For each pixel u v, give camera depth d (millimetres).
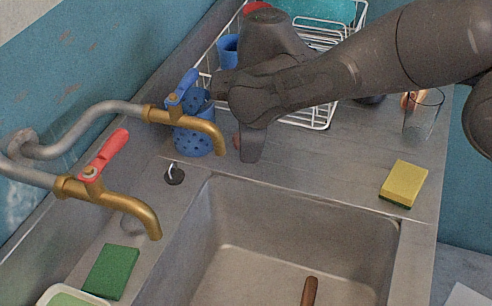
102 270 836
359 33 612
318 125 1113
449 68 535
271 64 757
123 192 963
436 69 544
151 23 962
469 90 1433
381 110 1141
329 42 1324
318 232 1035
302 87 655
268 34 781
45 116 733
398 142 1062
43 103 723
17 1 635
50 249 782
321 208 977
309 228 1037
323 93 637
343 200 949
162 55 1034
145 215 561
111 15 832
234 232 1152
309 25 1325
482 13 494
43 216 746
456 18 508
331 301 1079
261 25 775
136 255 859
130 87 942
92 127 853
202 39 1155
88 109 750
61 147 695
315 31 1368
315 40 1335
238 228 1135
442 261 1863
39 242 752
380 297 973
